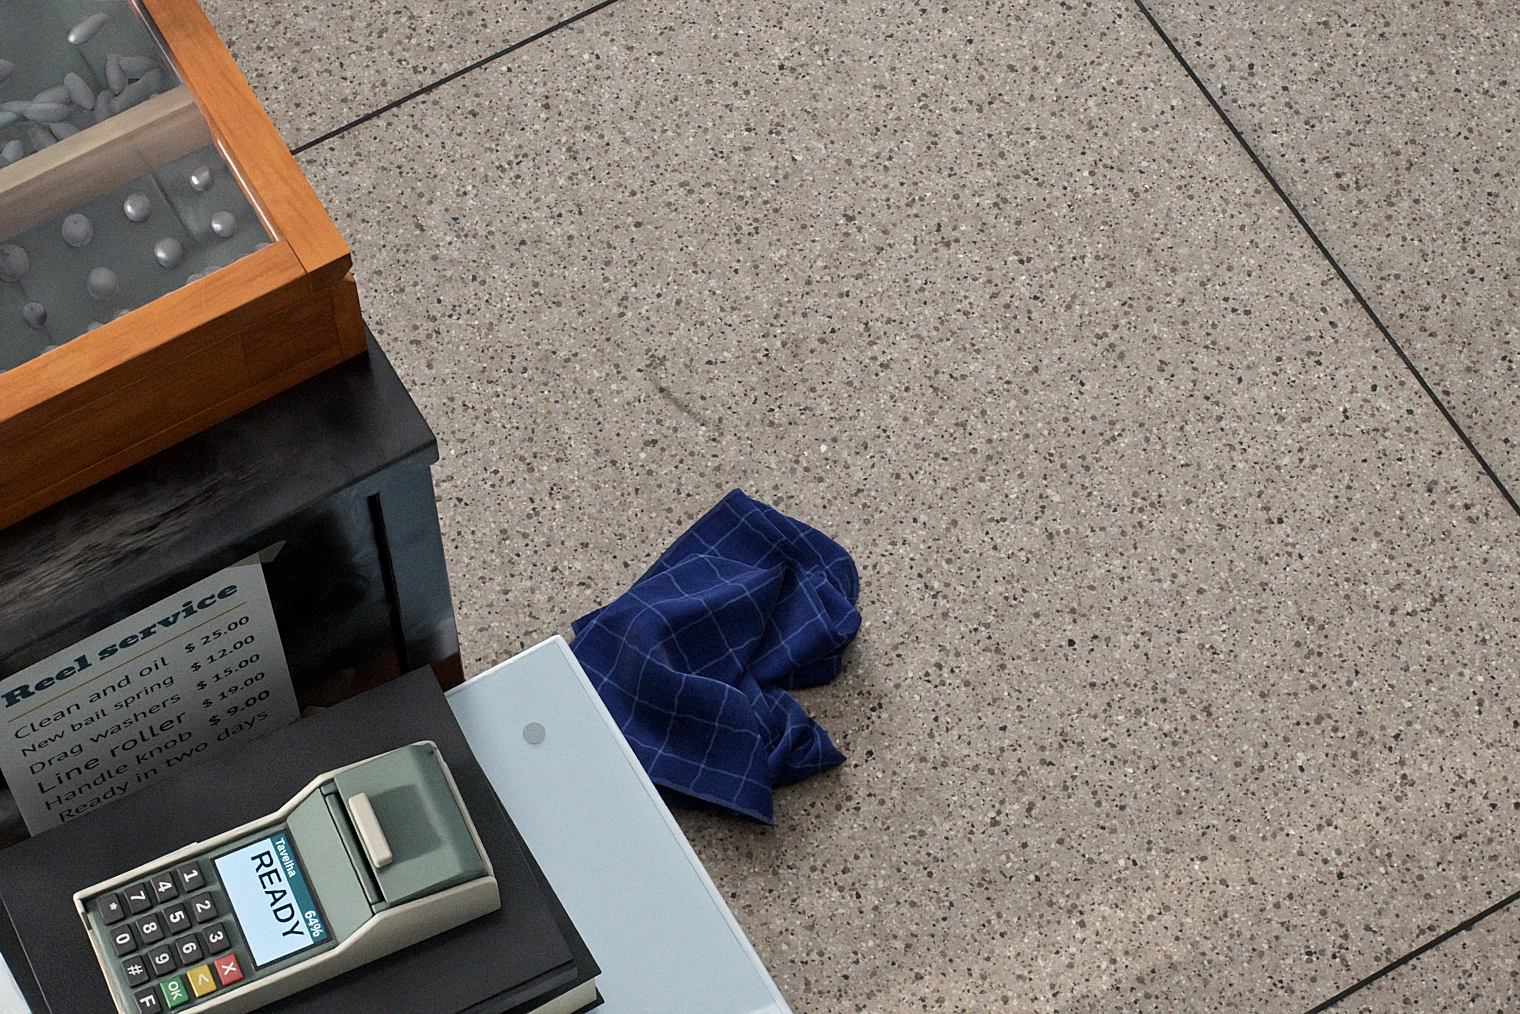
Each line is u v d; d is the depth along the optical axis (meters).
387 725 1.853
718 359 2.907
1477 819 2.737
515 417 2.885
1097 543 2.836
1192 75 3.021
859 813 2.740
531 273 2.942
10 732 1.799
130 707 1.844
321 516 1.758
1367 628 2.805
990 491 2.856
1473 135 2.996
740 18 3.047
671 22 3.045
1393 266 2.943
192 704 1.877
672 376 2.901
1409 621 2.807
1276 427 2.880
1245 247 2.951
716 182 2.978
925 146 2.993
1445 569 2.826
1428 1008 2.673
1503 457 2.868
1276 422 2.882
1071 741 2.765
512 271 2.943
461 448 2.874
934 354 2.909
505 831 1.828
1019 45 3.035
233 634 1.838
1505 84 3.017
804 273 2.941
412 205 2.969
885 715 2.774
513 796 1.932
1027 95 3.014
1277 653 2.796
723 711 2.735
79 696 1.806
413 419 1.762
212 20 3.047
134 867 1.820
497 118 3.005
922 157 2.988
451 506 2.852
